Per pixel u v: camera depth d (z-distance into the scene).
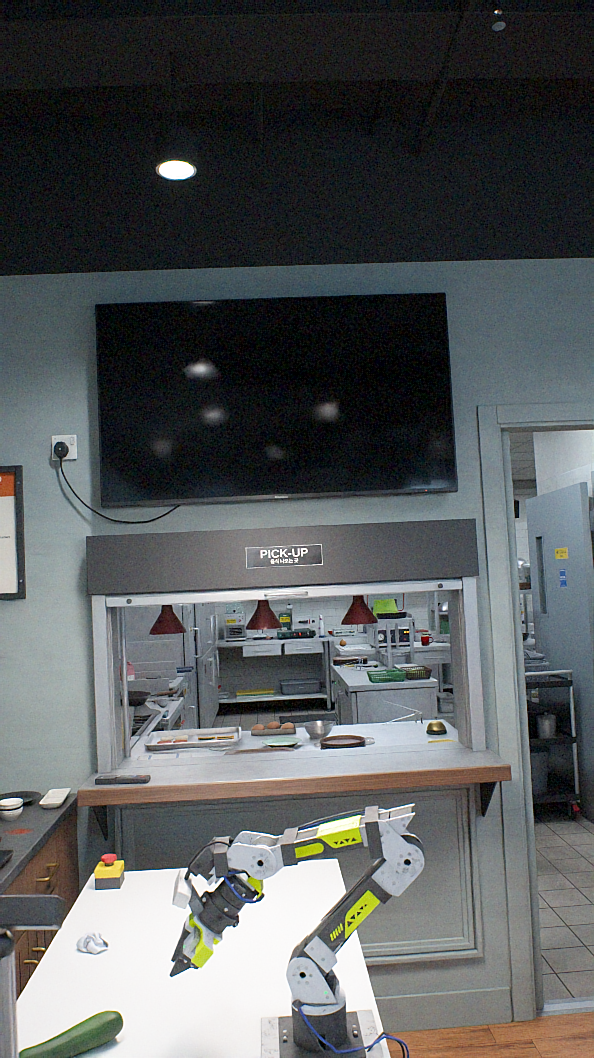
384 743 3.186
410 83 2.801
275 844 1.381
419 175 2.925
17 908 0.767
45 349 2.822
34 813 2.469
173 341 2.758
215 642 9.313
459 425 2.867
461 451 2.861
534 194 2.939
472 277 2.907
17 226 2.848
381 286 2.890
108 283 2.848
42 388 2.813
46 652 2.751
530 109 2.962
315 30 2.229
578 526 4.849
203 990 1.567
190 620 6.866
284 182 2.901
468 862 2.750
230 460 2.738
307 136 2.917
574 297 2.918
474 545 2.764
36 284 2.837
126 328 2.754
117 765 2.752
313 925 1.846
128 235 2.863
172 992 1.564
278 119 2.917
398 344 2.791
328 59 2.360
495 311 2.902
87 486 2.796
